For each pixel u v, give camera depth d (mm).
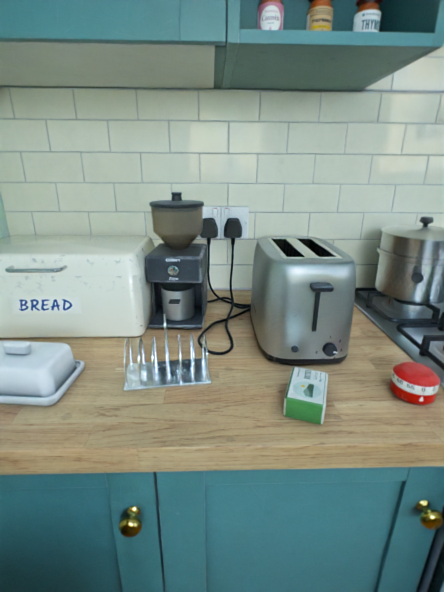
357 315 809
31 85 782
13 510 514
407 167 879
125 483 491
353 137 851
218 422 463
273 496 520
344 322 573
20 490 501
